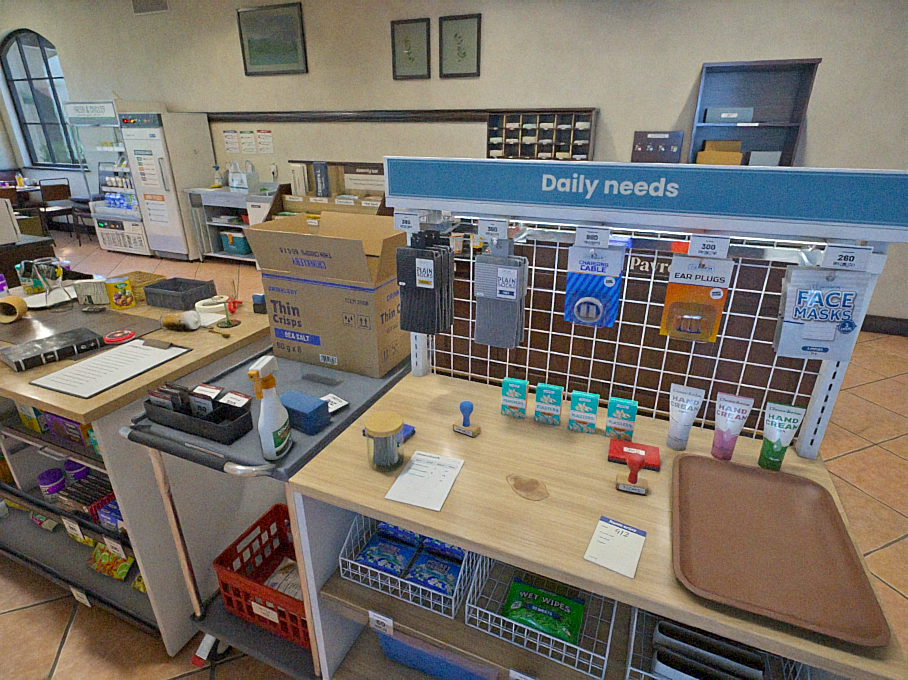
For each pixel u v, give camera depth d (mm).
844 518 842
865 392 3072
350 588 1056
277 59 5216
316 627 1091
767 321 2283
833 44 3480
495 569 1103
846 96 3550
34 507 1551
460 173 994
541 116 4260
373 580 1075
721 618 669
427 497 882
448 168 1000
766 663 911
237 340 1537
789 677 870
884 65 3415
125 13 5795
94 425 1182
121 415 1231
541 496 889
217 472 1548
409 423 1108
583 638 955
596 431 1081
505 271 930
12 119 7321
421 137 4910
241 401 1262
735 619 667
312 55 5057
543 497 887
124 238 6271
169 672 1477
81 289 1808
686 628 975
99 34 6062
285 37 5090
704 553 767
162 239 5879
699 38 3764
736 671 870
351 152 5275
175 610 1480
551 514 848
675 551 749
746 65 3364
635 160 4214
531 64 4285
